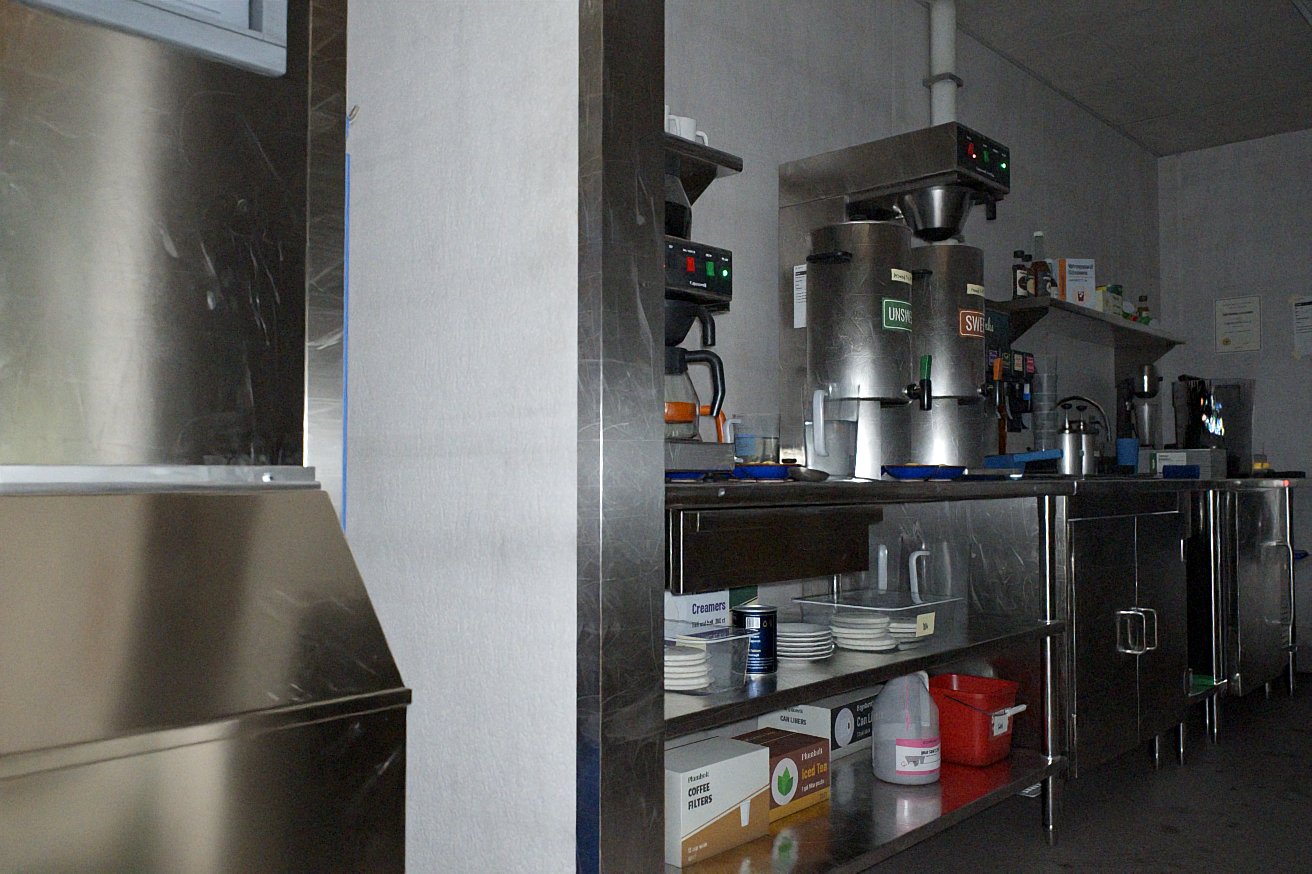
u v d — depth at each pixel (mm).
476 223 1394
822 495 1872
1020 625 2586
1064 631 2668
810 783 2260
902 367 2322
